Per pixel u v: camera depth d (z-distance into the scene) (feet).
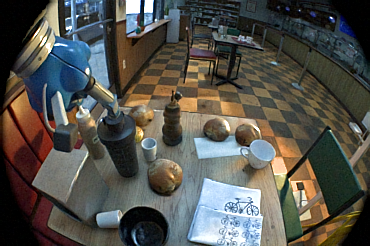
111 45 5.330
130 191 1.443
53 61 0.355
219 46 9.342
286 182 2.673
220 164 1.777
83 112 1.337
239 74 10.098
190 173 1.666
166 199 1.429
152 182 1.419
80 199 0.919
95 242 1.003
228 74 8.622
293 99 8.546
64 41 0.382
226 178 1.647
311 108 8.103
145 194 1.442
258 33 29.210
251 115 6.818
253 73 10.616
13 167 1.410
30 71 0.297
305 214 3.508
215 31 23.724
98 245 0.990
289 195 2.462
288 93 9.050
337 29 13.120
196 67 10.222
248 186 1.583
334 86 10.308
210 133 1.973
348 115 8.503
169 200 1.424
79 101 0.626
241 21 27.973
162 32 12.992
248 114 6.849
